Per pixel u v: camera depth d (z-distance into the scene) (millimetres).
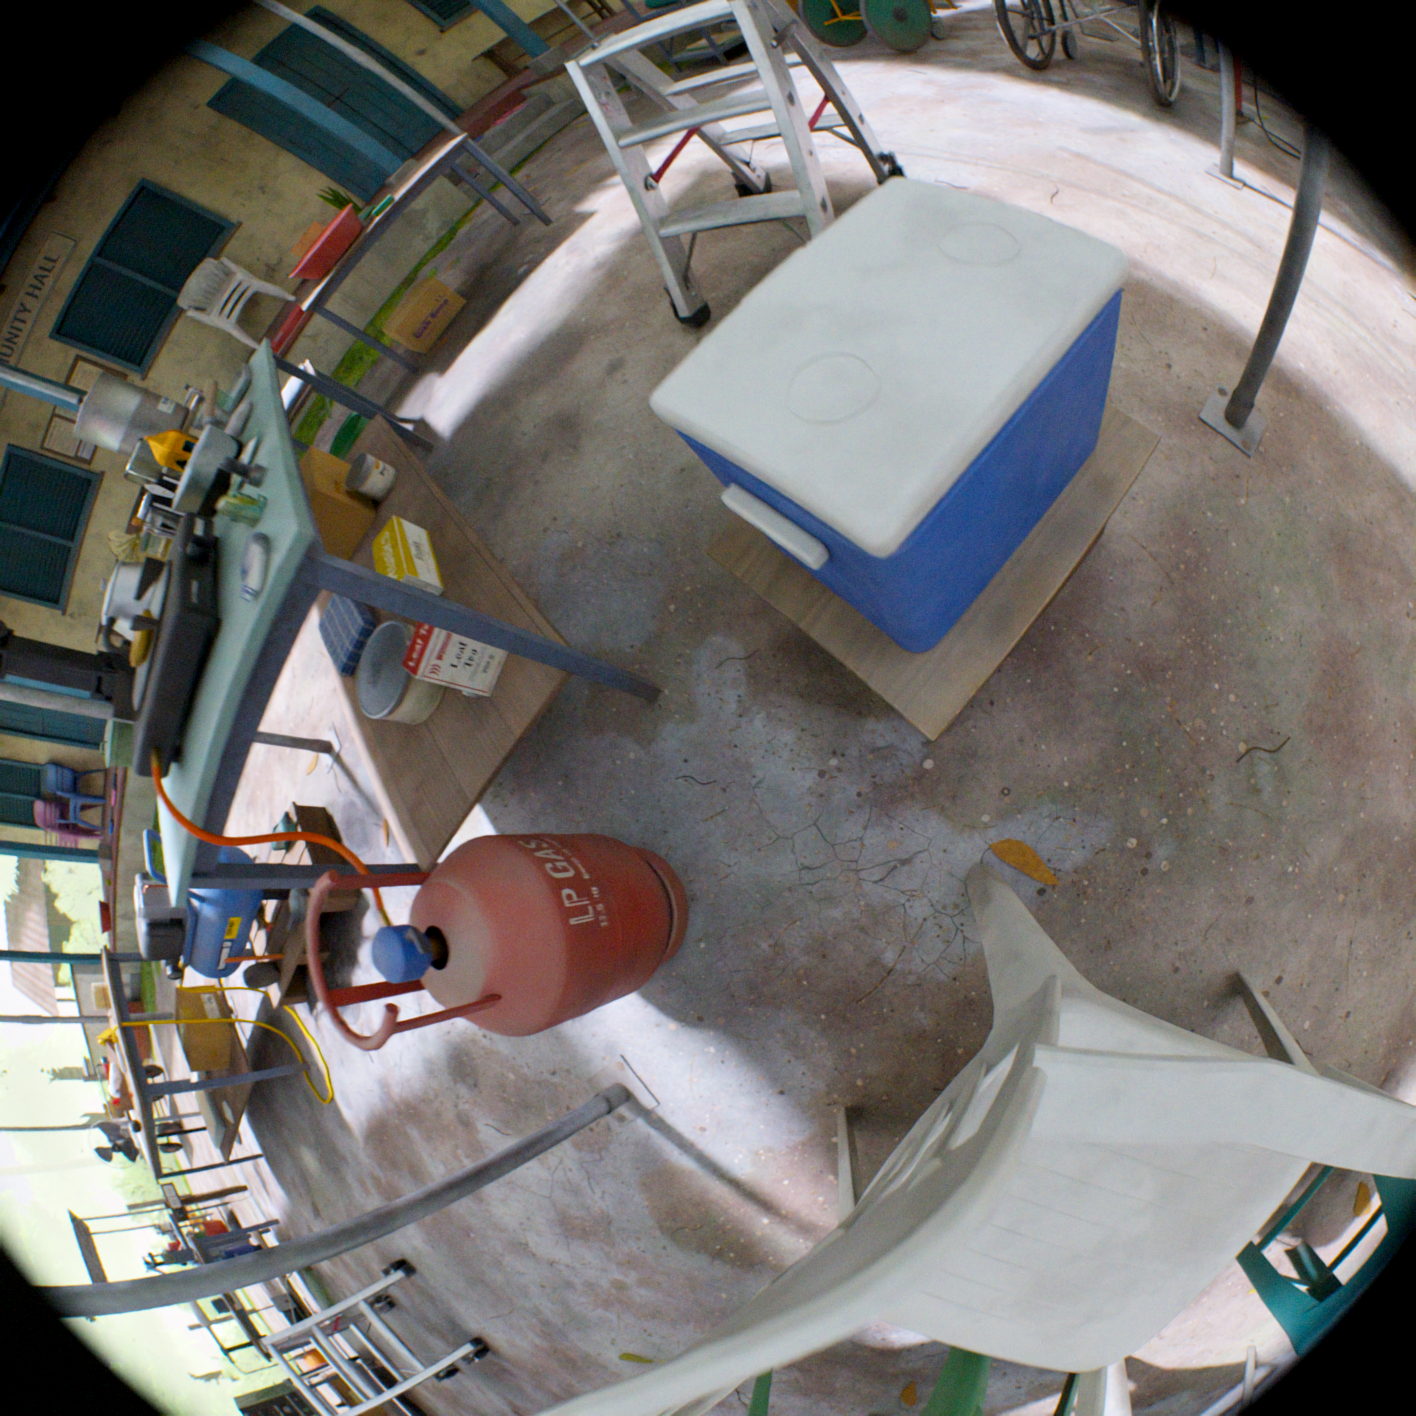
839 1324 82
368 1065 1441
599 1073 1040
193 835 527
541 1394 975
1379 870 426
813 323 380
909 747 874
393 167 1803
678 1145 945
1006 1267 318
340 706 1691
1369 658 474
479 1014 634
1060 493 542
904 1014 810
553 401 1408
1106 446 521
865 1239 141
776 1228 823
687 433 443
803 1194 818
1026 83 797
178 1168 4252
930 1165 172
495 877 678
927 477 328
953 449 322
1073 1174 320
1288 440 558
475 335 1734
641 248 1390
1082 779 740
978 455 351
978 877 748
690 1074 960
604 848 875
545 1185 1074
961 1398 326
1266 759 585
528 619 931
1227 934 580
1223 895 596
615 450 1258
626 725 1126
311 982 1649
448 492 1568
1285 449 564
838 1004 862
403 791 1038
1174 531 692
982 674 575
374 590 546
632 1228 955
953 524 394
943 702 592
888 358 347
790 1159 844
